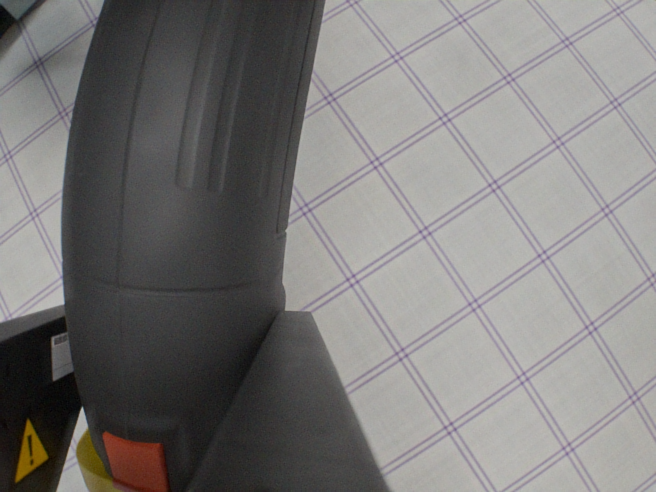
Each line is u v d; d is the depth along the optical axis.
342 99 0.201
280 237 0.088
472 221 0.191
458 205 0.192
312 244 0.194
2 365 0.069
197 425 0.081
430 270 0.190
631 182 0.188
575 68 0.195
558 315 0.184
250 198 0.074
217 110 0.068
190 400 0.078
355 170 0.197
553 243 0.187
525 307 0.185
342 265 0.192
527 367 0.182
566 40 0.197
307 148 0.199
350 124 0.199
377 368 0.186
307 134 0.200
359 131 0.199
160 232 0.068
